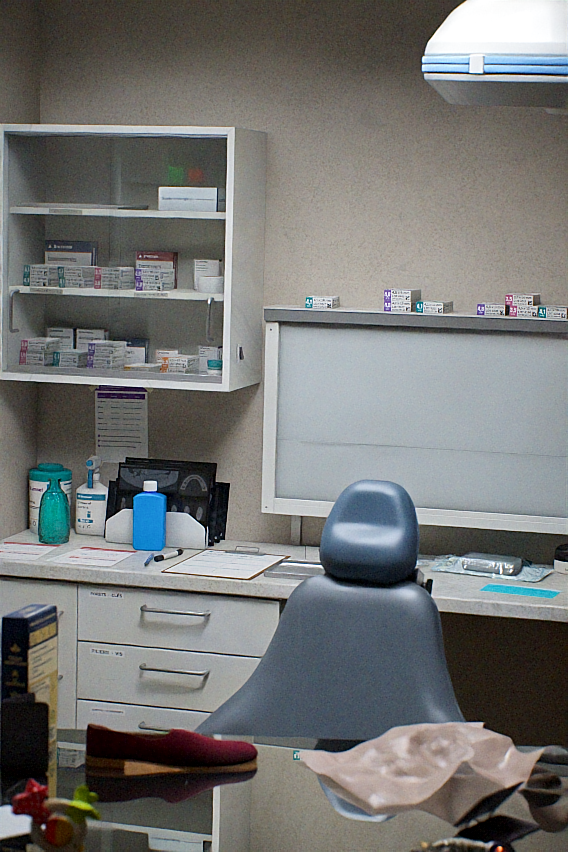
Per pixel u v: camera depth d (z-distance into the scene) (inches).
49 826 90.07
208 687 172.57
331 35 181.48
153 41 186.48
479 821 96.69
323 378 180.92
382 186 181.77
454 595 165.46
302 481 182.67
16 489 190.35
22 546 183.27
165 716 174.08
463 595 165.56
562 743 183.06
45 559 177.15
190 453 190.30
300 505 182.43
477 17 127.52
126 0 186.77
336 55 181.56
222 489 187.02
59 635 176.12
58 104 189.99
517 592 167.22
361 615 129.15
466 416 177.48
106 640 174.85
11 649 105.63
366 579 129.90
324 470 181.93
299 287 185.19
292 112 183.40
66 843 90.49
